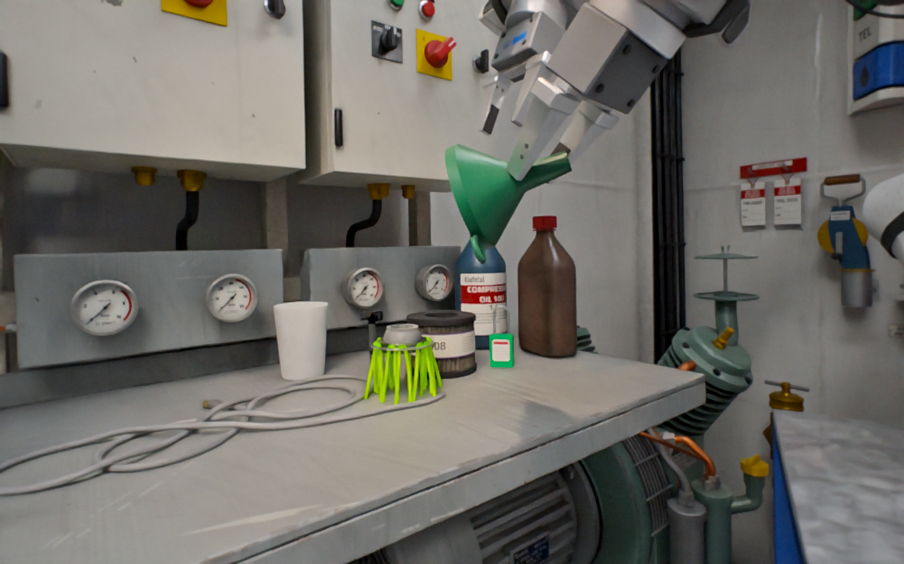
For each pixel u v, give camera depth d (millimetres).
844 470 621
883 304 1300
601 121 356
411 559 646
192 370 687
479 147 824
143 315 613
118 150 513
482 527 719
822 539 479
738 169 1574
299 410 519
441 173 775
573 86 308
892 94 1120
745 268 1568
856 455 664
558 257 757
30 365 547
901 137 1261
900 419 1283
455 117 792
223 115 576
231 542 293
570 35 307
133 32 520
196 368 690
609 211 1555
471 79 812
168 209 800
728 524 833
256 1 598
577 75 305
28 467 405
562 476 859
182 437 457
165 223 798
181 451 429
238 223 868
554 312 752
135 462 408
